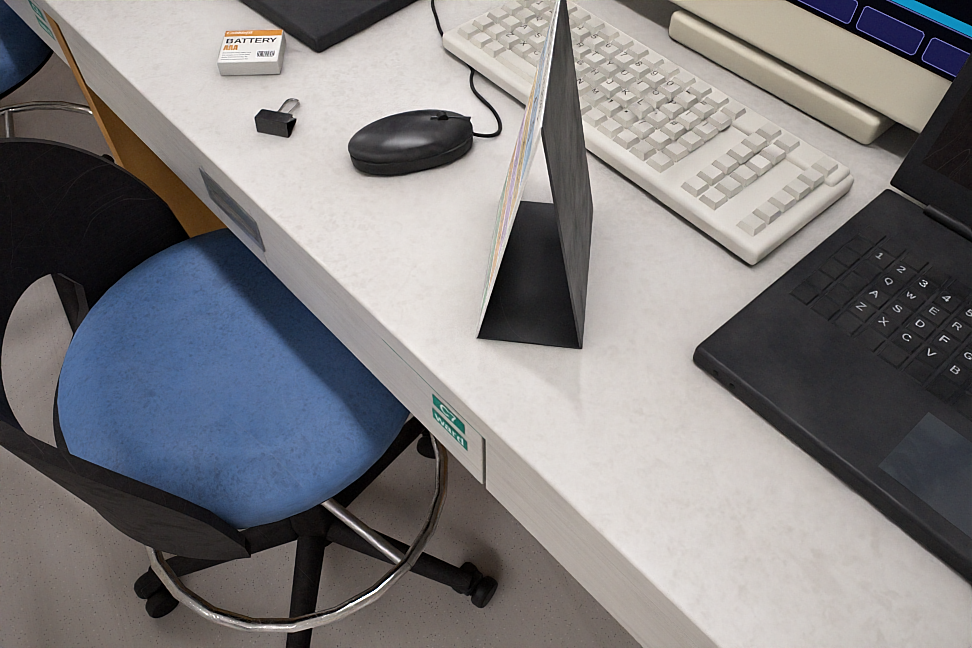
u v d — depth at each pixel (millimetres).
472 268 660
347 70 820
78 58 991
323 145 751
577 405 581
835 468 542
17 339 1605
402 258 666
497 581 1312
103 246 928
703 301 639
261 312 889
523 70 775
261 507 778
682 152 706
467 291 645
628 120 730
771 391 567
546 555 1338
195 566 1227
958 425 550
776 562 511
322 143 753
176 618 1276
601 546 536
